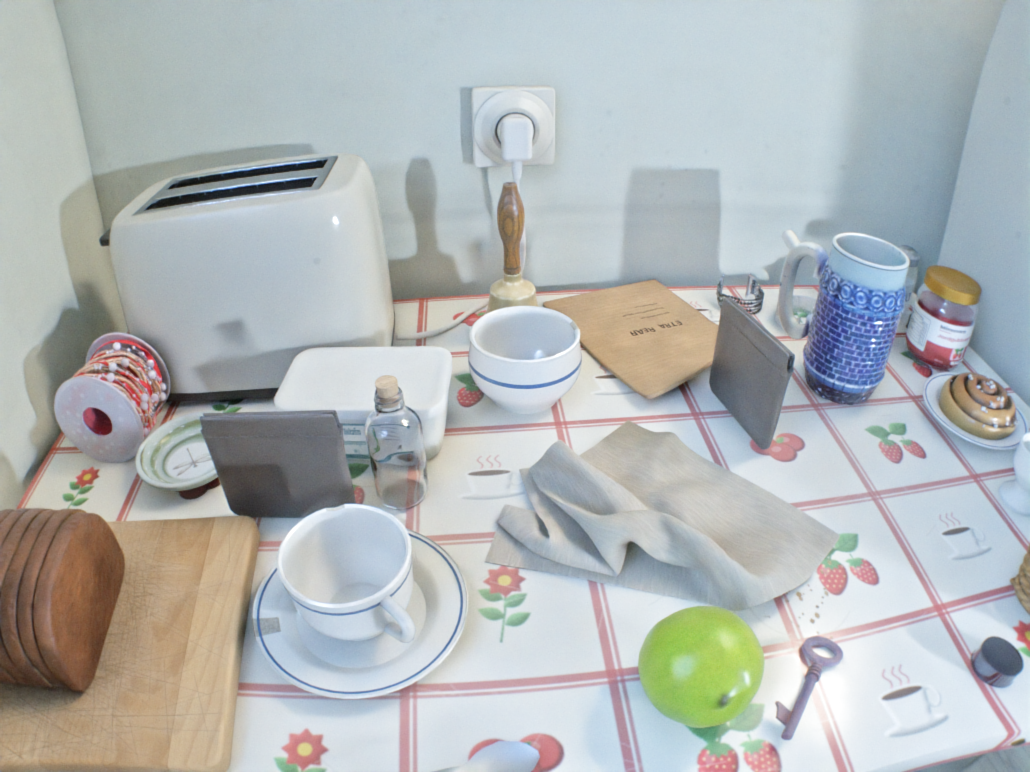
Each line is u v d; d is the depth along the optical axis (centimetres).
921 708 31.7
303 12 57.0
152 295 51.9
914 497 46.5
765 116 66.4
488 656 37.7
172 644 35.8
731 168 70.0
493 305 64.2
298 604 34.5
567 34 60.6
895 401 57.0
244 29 57.1
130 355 52.1
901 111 65.6
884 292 49.3
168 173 65.1
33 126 50.9
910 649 35.3
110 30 54.5
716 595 40.4
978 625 35.8
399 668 35.6
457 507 48.0
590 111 65.6
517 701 35.2
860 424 54.4
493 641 38.6
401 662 36.0
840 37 60.5
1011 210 57.2
